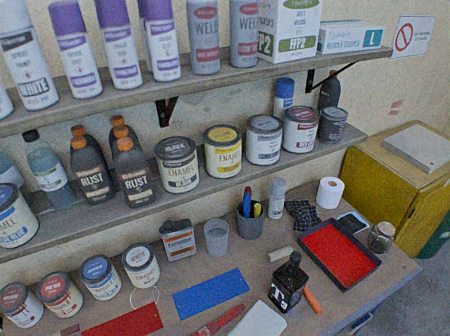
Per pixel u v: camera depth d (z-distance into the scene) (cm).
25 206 61.4
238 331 80.6
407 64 123.4
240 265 101.2
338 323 82.5
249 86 91.9
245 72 61.0
